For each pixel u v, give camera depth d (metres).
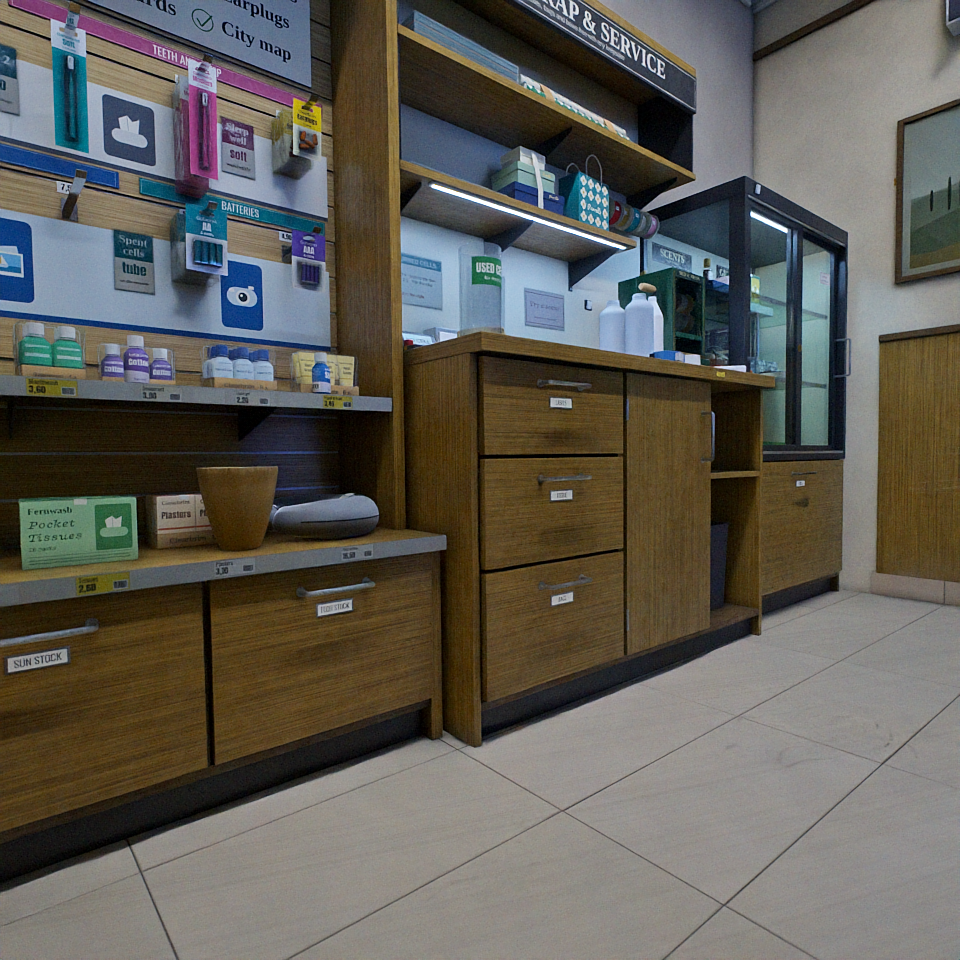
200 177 1.390
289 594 1.169
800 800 1.143
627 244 2.070
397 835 1.051
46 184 1.268
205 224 1.337
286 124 1.499
